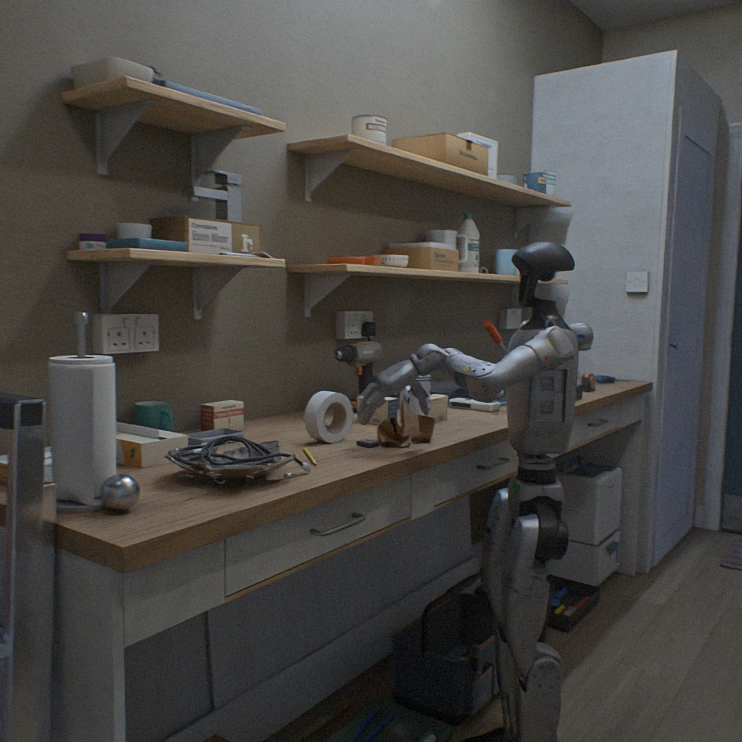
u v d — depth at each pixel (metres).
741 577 3.139
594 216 3.169
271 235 2.005
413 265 2.357
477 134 2.901
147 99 1.445
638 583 3.051
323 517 1.371
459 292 2.879
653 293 3.045
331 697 2.153
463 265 2.674
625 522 3.139
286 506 1.239
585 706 2.128
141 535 1.025
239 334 1.935
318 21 2.097
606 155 3.119
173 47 1.701
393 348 2.531
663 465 3.210
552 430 1.615
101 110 1.538
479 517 3.167
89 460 1.118
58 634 1.098
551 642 2.516
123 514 1.121
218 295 1.866
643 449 3.118
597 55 3.890
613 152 3.100
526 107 3.242
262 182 1.963
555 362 1.506
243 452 1.430
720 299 3.668
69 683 1.089
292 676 2.048
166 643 1.738
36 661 1.035
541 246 1.625
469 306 2.954
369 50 2.299
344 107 2.219
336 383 2.287
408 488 1.608
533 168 3.319
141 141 1.649
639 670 2.338
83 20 1.516
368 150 2.015
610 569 3.061
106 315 1.565
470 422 1.989
